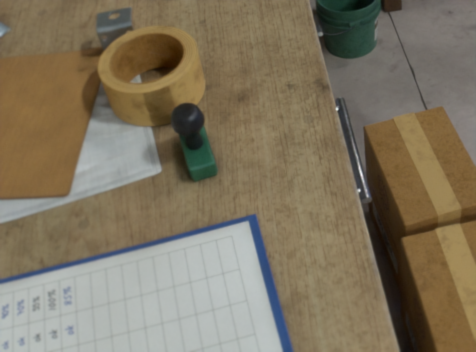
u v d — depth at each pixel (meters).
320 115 0.676
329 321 0.513
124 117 0.670
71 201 0.606
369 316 0.515
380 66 2.055
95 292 0.531
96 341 0.499
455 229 1.254
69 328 0.507
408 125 1.453
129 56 0.708
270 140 0.654
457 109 1.910
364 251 0.559
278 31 0.776
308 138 0.654
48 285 0.536
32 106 0.694
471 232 1.247
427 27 2.181
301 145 0.648
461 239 1.237
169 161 0.639
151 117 0.662
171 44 0.712
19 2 0.848
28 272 0.547
